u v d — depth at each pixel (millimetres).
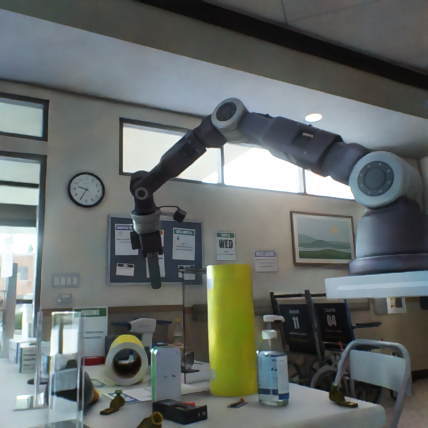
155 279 1011
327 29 3724
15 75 3314
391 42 3943
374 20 3623
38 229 3310
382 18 3601
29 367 1414
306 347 3737
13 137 3328
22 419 809
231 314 979
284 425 725
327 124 4425
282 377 853
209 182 4106
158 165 869
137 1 3015
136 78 3413
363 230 589
